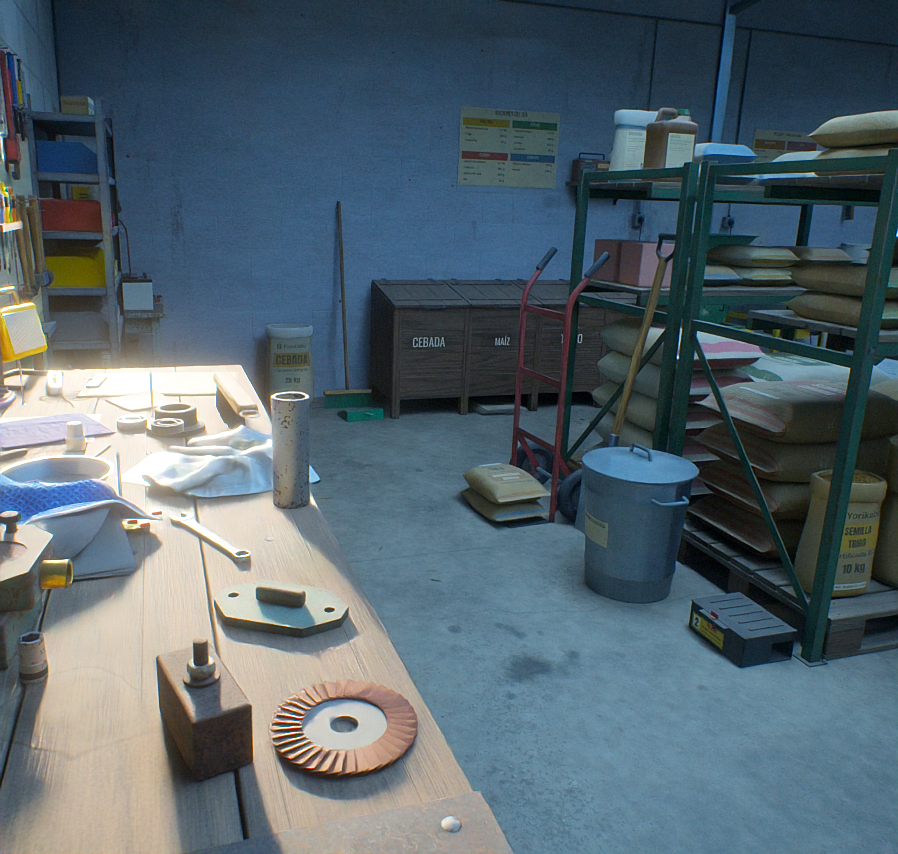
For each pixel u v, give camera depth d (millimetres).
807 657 2413
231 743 571
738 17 5764
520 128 5467
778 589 2583
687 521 3108
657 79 5693
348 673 702
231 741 570
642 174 3105
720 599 2577
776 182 2490
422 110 5238
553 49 5404
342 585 863
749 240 5458
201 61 4763
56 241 3829
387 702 652
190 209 4954
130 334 5031
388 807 547
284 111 4977
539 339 5197
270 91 4923
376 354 5272
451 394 5107
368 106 5126
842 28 6052
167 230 4943
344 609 792
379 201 5302
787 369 3294
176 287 5045
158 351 4242
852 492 2410
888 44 6192
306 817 536
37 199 2900
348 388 5237
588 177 3487
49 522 869
